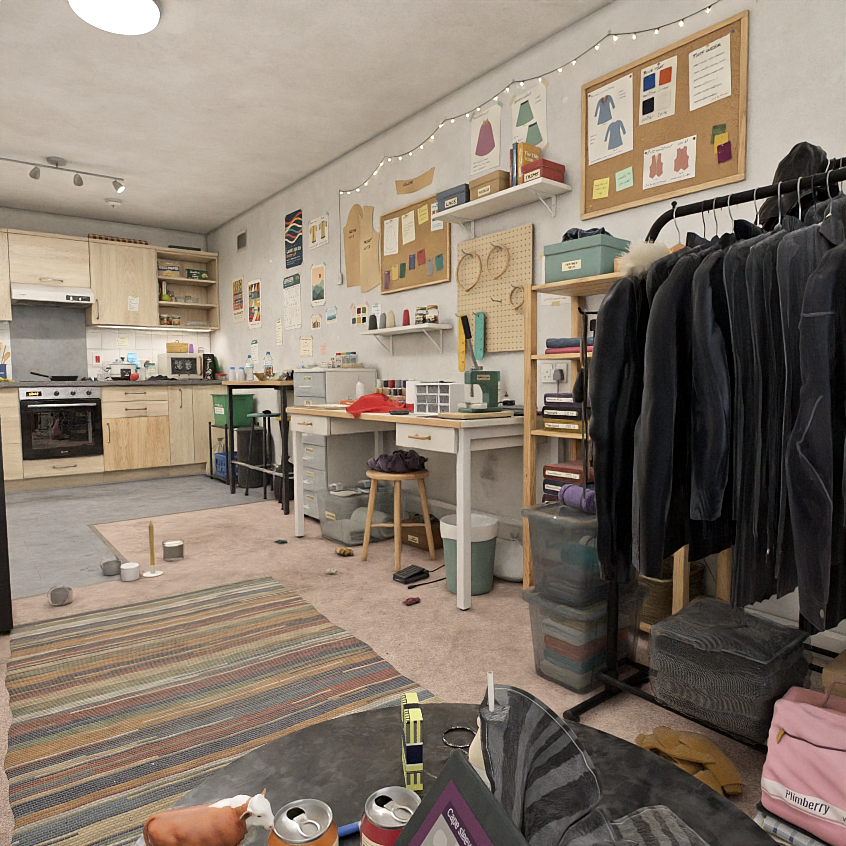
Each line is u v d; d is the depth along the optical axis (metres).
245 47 2.722
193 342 6.215
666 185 2.263
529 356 2.392
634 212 2.385
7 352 5.164
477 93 3.037
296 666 1.906
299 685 1.787
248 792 0.745
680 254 1.302
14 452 4.831
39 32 2.575
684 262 1.238
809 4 1.866
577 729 0.874
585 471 1.650
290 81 3.042
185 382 5.594
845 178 1.186
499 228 2.967
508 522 2.927
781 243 1.080
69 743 1.501
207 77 2.991
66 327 5.503
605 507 1.350
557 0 2.397
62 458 5.043
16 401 4.821
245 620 2.274
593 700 1.634
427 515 3.003
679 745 1.367
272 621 2.263
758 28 1.987
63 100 3.212
